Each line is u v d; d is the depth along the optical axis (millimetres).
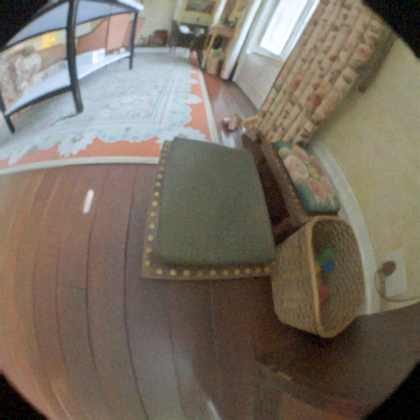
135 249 385
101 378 165
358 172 384
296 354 248
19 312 137
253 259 258
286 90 529
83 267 316
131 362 231
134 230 408
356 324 229
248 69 1149
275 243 502
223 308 366
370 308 241
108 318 276
